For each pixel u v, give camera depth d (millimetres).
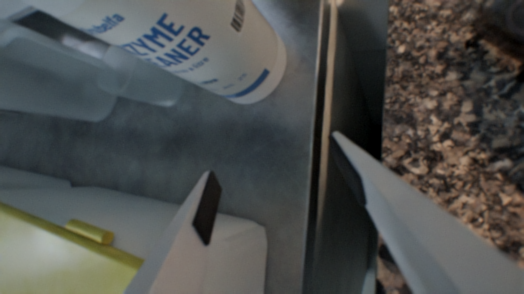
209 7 151
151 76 359
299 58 253
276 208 246
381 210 62
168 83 340
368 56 431
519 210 165
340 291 422
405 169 199
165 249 67
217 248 180
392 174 63
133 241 161
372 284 973
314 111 240
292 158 244
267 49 216
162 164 328
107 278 133
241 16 177
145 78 365
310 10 253
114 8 120
